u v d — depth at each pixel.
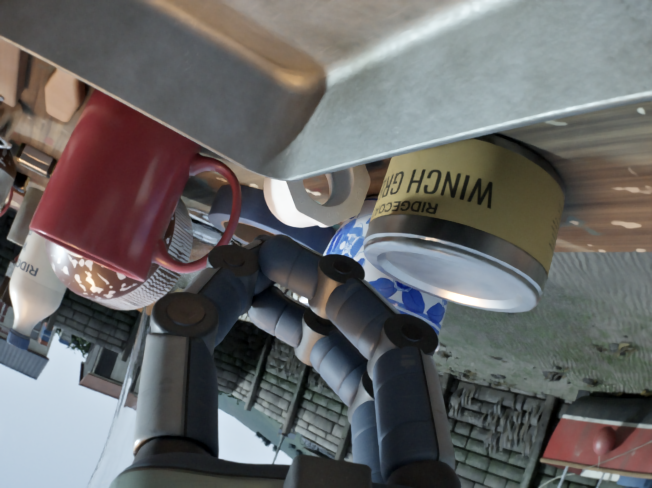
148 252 0.304
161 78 0.198
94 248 0.275
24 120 0.453
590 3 0.103
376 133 0.167
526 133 0.200
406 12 0.155
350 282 0.172
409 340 0.155
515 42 0.123
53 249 0.404
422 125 0.148
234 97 0.213
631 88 0.090
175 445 0.118
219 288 0.170
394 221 0.215
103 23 0.185
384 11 0.158
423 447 0.122
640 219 0.222
